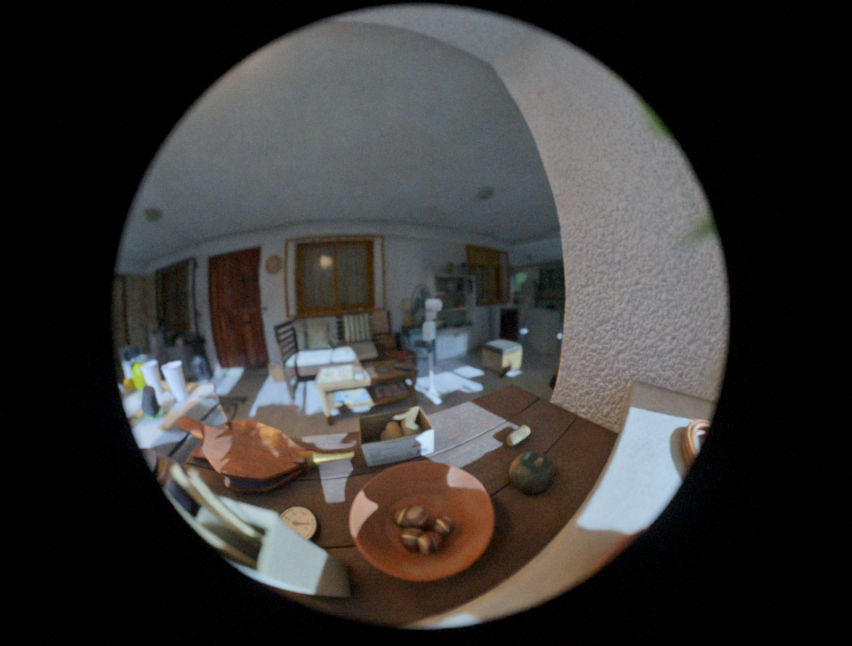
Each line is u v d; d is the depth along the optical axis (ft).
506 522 0.364
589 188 0.707
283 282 6.868
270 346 6.815
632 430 0.277
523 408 1.192
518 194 5.373
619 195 0.511
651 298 0.468
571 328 1.090
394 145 3.241
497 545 0.265
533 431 0.910
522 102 0.794
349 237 7.792
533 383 5.842
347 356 5.942
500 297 11.822
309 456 0.666
